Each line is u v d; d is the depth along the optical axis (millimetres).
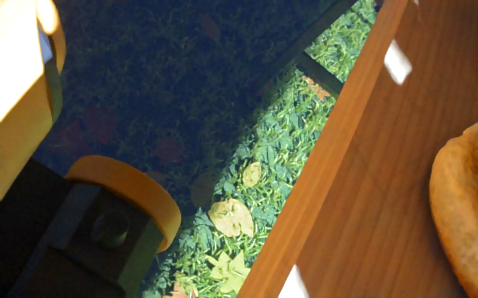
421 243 162
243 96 1172
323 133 192
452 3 247
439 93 204
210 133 1088
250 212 1030
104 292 658
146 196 742
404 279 152
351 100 187
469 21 247
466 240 146
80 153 916
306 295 135
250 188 1072
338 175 158
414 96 194
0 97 200
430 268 159
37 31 210
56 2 1035
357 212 155
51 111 259
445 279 160
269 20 1311
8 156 226
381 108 182
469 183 153
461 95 211
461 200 149
